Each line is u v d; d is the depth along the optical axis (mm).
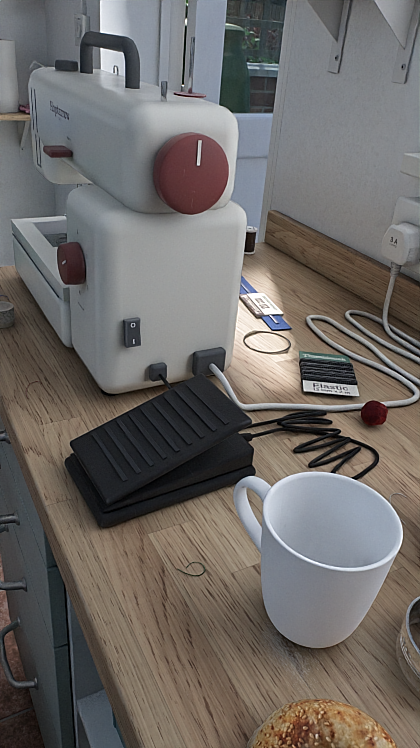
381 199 883
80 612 425
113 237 533
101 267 548
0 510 1031
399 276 854
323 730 314
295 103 1019
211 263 592
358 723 317
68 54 2040
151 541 464
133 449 497
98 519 468
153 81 1882
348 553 413
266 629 404
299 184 1048
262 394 664
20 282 883
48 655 776
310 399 662
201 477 506
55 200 2528
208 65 1887
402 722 356
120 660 376
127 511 475
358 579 335
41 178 2467
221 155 515
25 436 566
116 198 561
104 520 466
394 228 775
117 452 498
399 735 349
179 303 597
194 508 499
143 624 400
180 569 443
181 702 356
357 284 932
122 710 357
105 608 408
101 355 595
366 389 690
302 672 379
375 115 865
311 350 765
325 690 369
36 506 528
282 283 961
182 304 599
